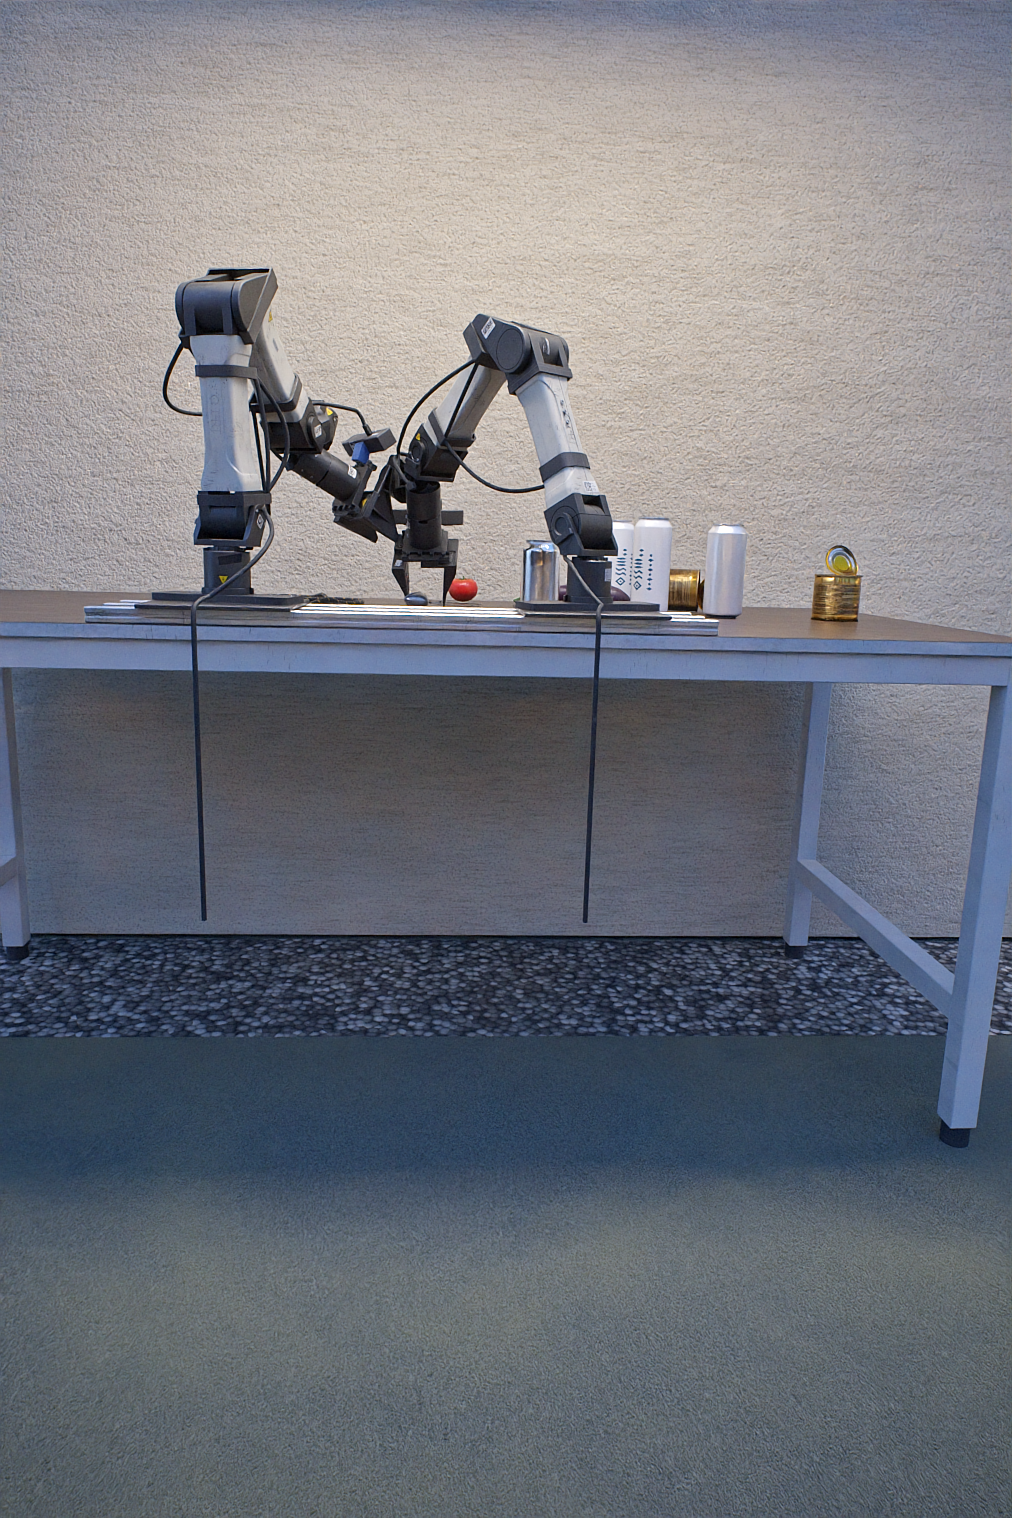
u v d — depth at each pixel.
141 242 1.913
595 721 1.259
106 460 1.990
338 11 1.852
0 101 1.851
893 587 2.130
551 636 1.291
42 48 1.838
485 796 2.174
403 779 2.156
